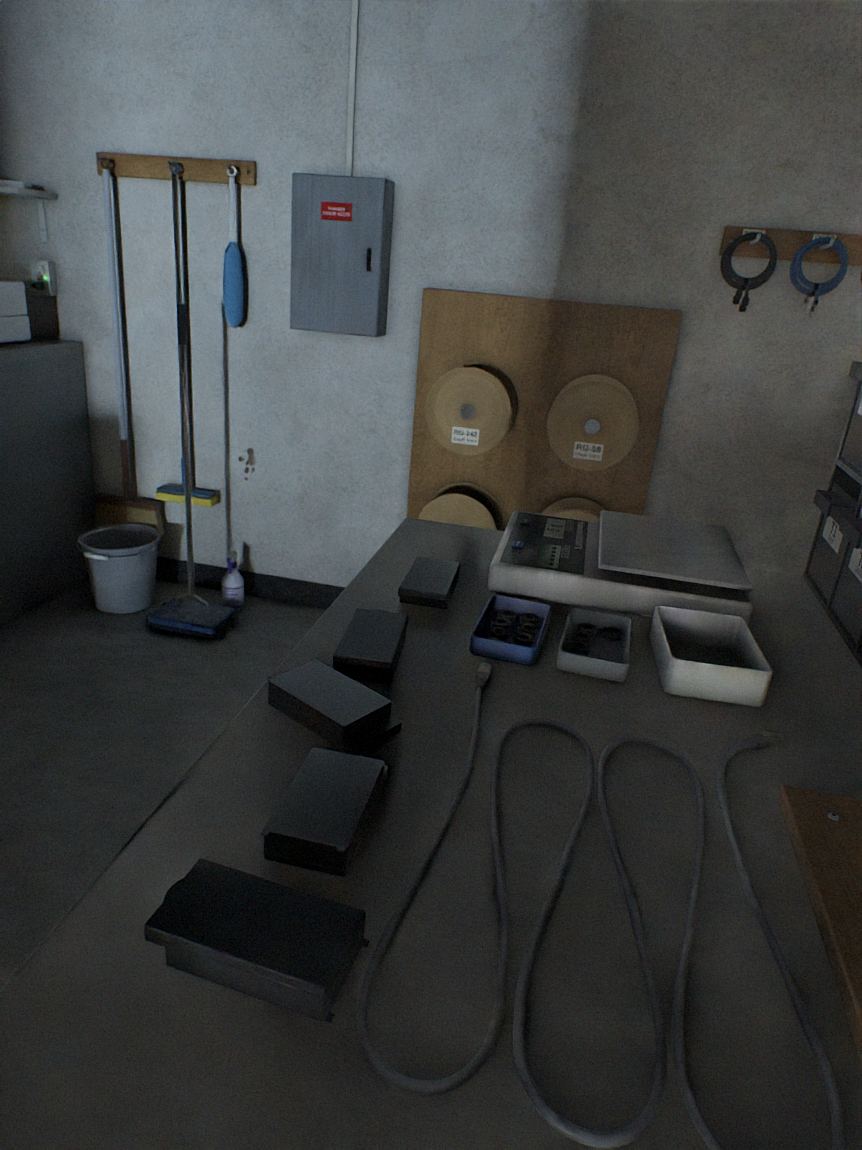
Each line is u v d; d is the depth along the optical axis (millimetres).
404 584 887
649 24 2108
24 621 2693
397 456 2703
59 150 2603
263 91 2392
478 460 2596
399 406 2639
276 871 494
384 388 2630
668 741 669
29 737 2077
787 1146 359
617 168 2244
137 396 2855
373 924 460
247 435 2807
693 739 675
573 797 587
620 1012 418
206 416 2818
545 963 444
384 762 610
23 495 2650
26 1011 392
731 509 2504
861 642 845
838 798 587
